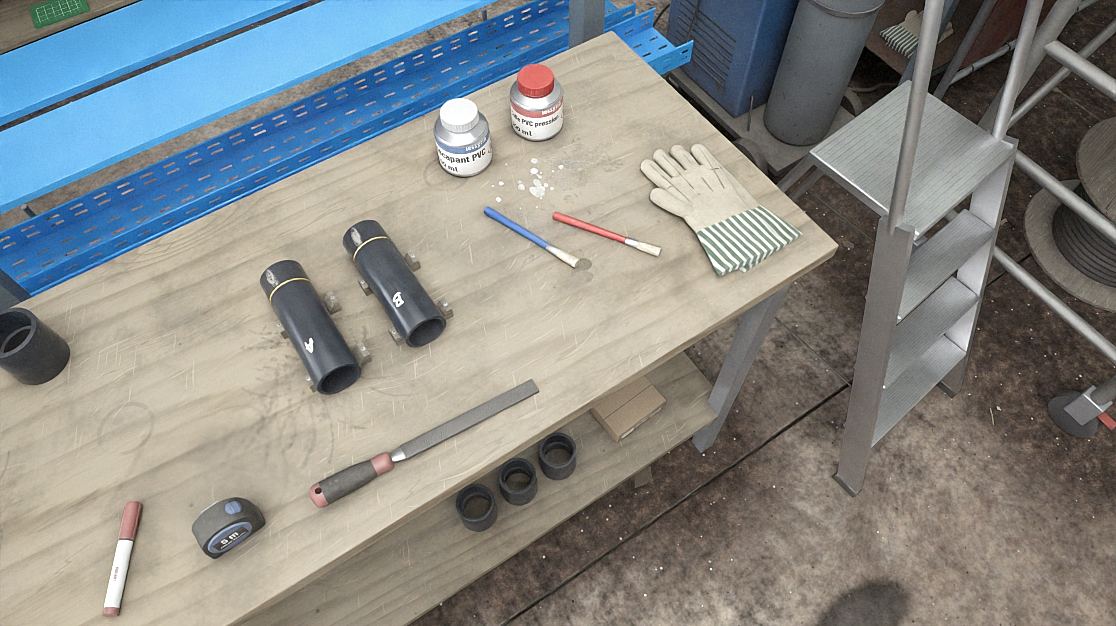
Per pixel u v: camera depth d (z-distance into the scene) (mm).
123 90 1184
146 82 1194
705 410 1690
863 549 1764
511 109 1222
